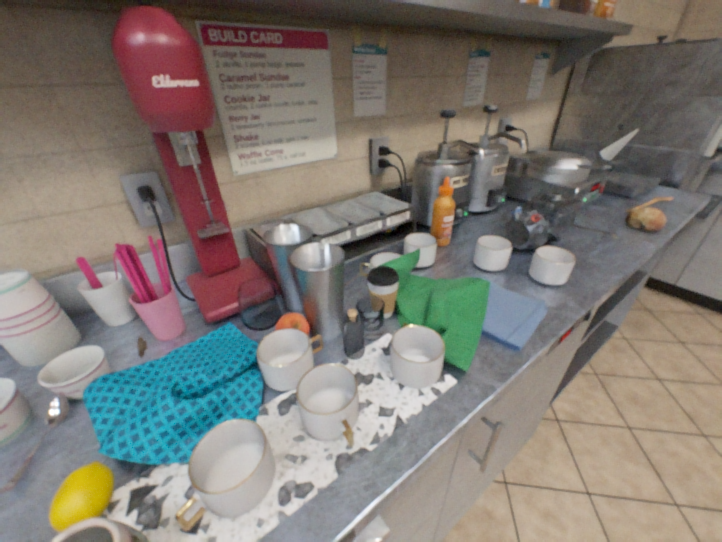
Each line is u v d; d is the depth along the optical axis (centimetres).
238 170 78.9
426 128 112.3
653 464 123.7
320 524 35.6
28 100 53.7
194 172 62.7
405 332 53.8
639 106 139.2
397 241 96.6
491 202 110.6
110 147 62.6
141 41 42.8
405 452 42.2
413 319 63.5
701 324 191.4
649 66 132.5
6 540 35.0
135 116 63.0
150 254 73.1
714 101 121.8
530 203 86.6
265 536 34.8
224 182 78.5
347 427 39.4
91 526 28.8
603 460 125.4
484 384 51.3
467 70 112.3
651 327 190.2
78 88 56.6
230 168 78.0
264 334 62.8
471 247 92.8
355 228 83.6
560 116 164.6
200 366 54.0
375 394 49.8
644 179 130.6
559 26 98.4
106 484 36.2
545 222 84.3
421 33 94.7
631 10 165.5
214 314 63.3
